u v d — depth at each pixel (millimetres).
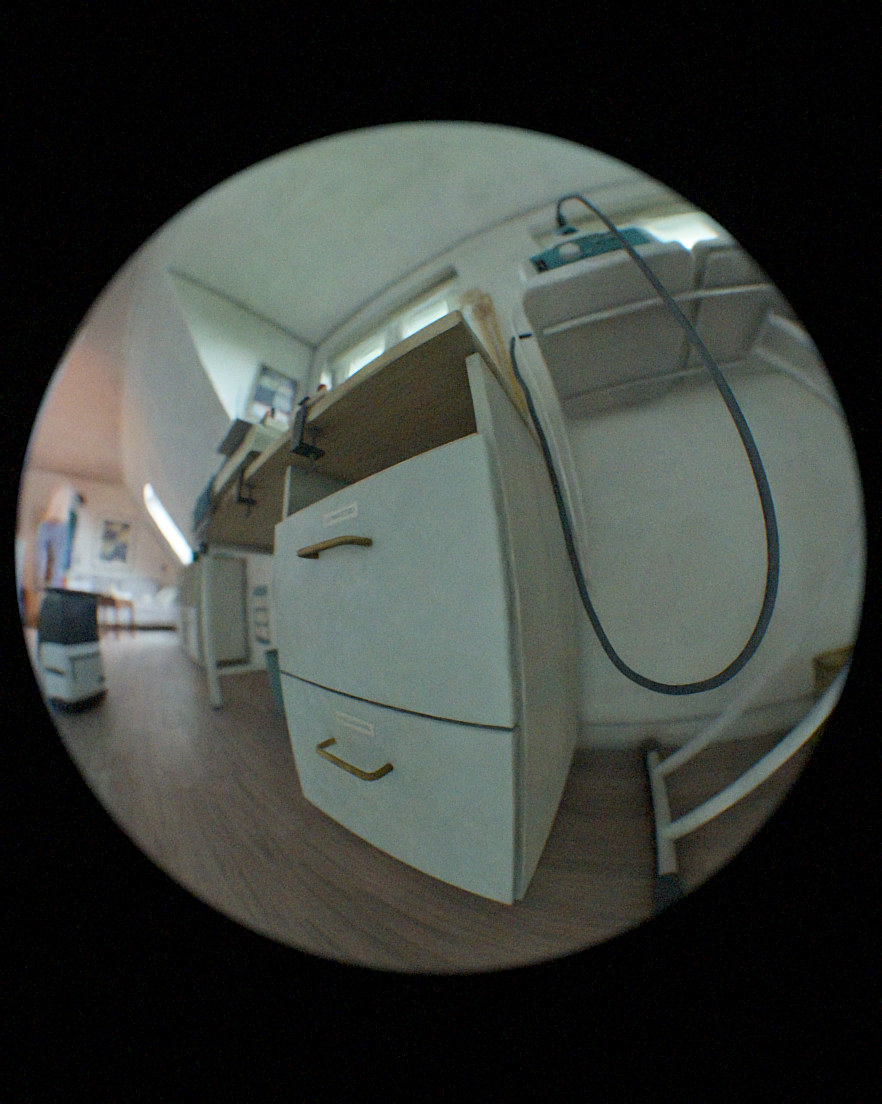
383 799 259
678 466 502
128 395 1394
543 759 250
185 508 1999
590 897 157
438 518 254
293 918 135
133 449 1927
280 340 1355
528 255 751
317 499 526
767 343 241
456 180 608
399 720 256
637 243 205
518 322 762
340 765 252
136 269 572
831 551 254
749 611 382
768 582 130
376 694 277
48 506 1671
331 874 229
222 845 224
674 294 237
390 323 1203
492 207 749
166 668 1206
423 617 252
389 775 257
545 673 283
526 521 295
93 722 391
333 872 234
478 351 271
